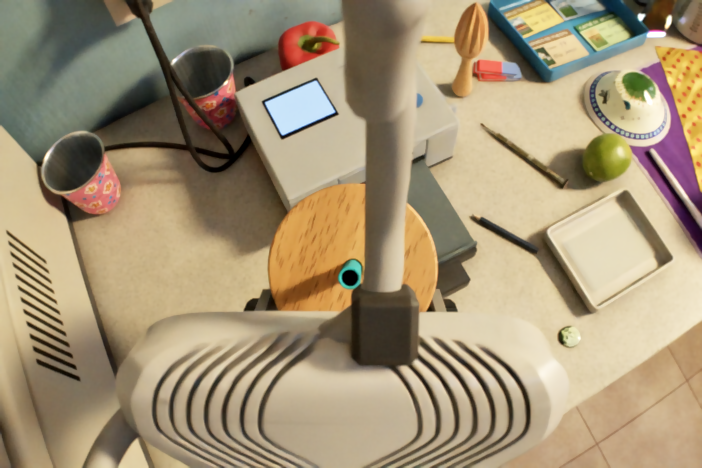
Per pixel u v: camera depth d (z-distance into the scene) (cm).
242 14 71.7
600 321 63.2
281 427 10.9
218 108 69.6
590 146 66.8
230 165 72.4
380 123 8.1
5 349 39.3
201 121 71.9
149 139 75.0
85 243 69.8
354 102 6.5
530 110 74.0
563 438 129.6
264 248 68.4
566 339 62.3
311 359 10.7
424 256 27.3
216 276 67.4
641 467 125.4
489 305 64.6
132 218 70.7
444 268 62.8
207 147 74.0
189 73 71.3
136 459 55.3
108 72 69.0
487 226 68.1
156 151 74.2
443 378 11.0
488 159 71.5
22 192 56.7
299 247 27.4
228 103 70.5
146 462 57.6
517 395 10.6
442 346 11.1
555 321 63.5
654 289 64.2
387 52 5.2
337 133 63.6
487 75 75.4
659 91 74.6
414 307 10.3
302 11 76.4
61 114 70.6
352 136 63.4
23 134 69.6
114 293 67.1
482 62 75.2
